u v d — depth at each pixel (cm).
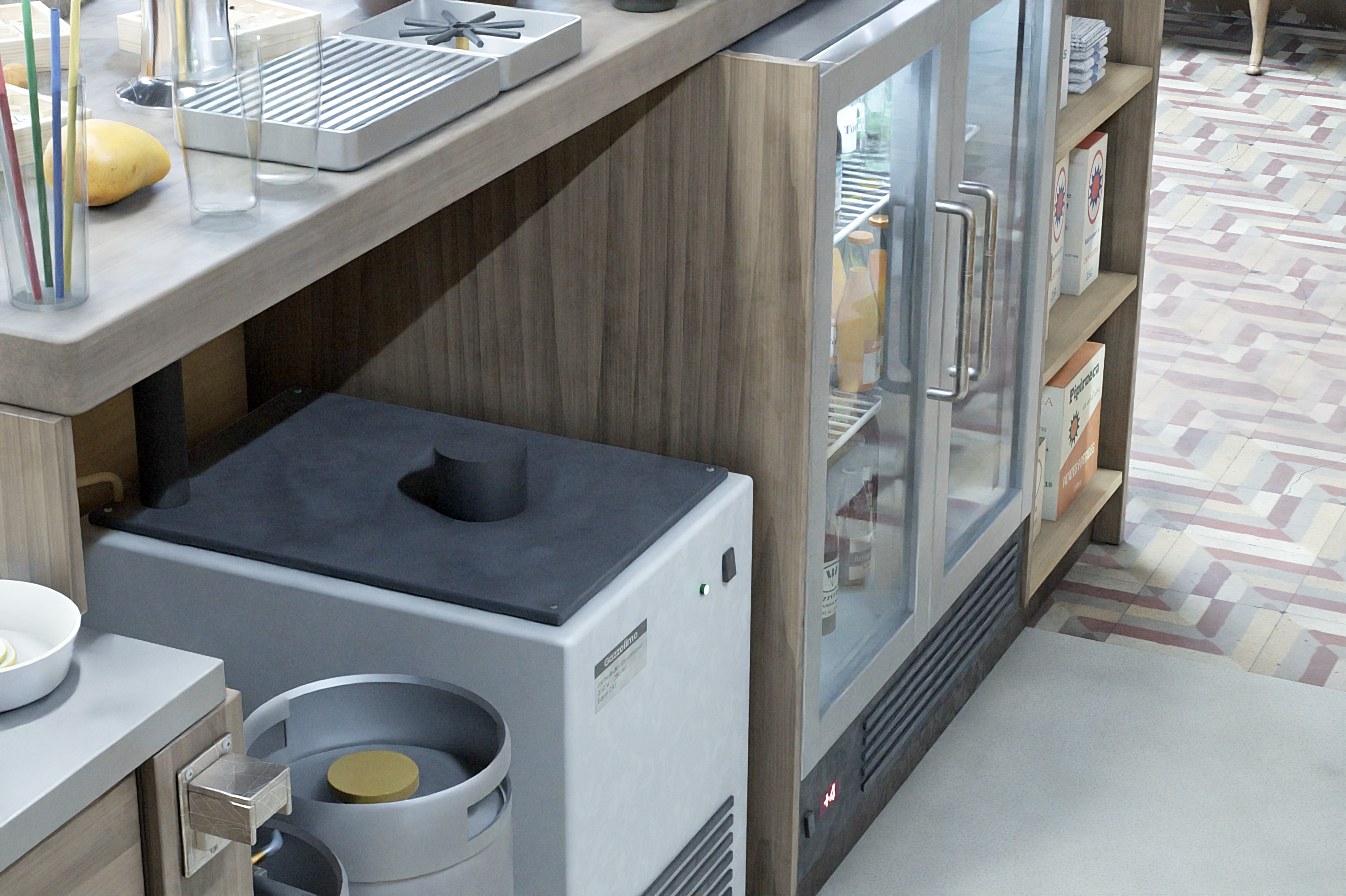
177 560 261.1
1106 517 406.8
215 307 194.6
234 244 197.6
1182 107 621.1
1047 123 336.4
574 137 277.0
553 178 279.7
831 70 267.3
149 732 175.5
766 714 291.8
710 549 271.3
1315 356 479.4
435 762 242.8
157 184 210.3
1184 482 429.3
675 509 268.2
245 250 197.0
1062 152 346.2
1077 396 385.3
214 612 261.3
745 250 273.3
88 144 200.6
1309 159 585.5
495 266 286.4
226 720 183.4
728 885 292.3
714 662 277.5
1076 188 377.4
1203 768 347.2
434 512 267.2
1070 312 376.9
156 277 191.0
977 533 341.8
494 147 228.7
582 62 243.3
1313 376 470.7
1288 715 360.1
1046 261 346.3
